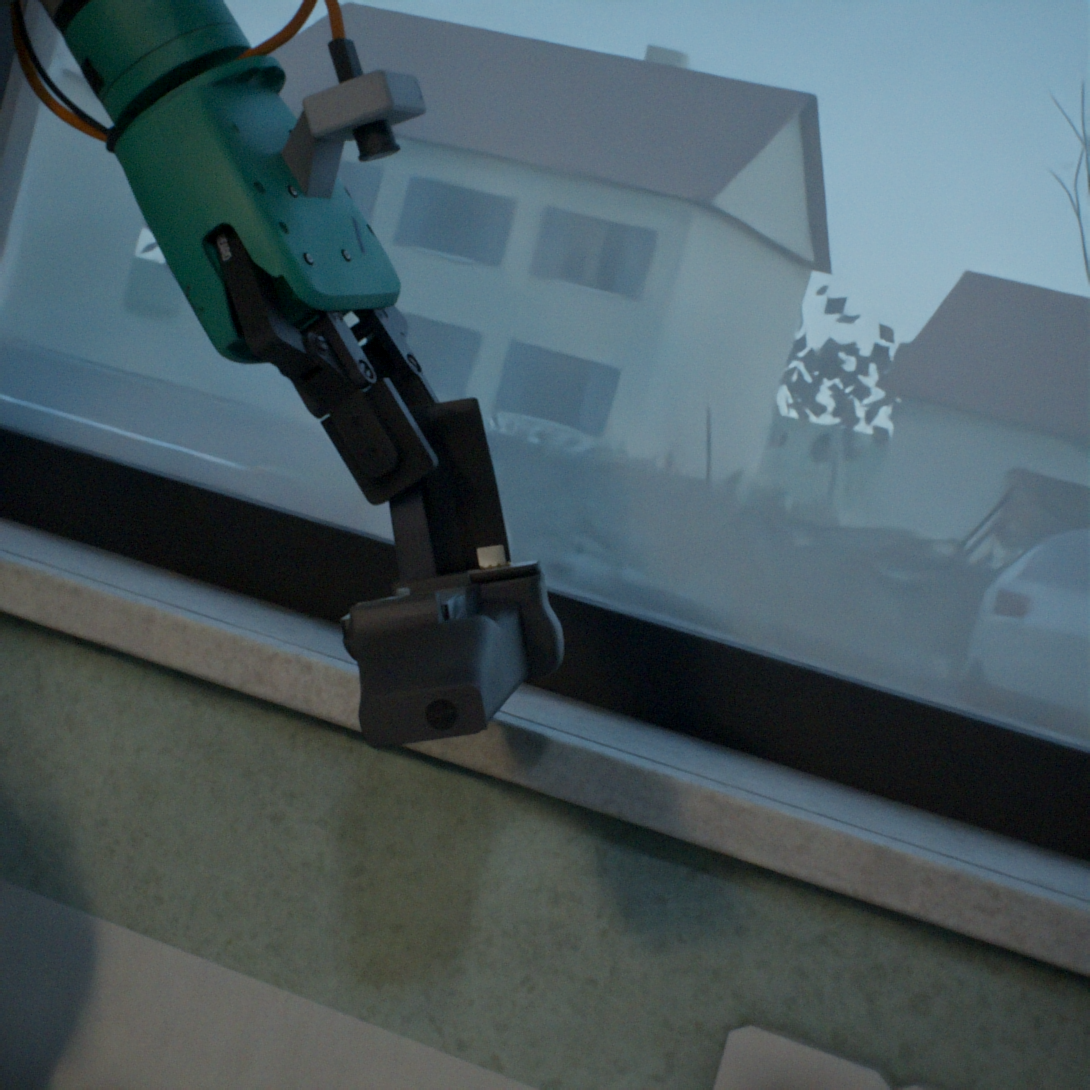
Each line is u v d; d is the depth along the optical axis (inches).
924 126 41.73
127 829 41.33
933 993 35.76
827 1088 35.89
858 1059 36.13
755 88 42.96
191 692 40.95
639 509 43.49
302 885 39.96
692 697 41.96
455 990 38.80
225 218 32.96
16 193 49.09
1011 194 41.08
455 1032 38.76
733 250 43.00
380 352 35.73
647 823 36.61
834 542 42.04
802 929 36.58
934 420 41.44
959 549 41.17
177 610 40.55
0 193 49.25
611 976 37.76
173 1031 40.81
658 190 43.61
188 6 34.11
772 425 42.57
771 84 42.85
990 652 40.89
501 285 44.75
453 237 45.18
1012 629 40.76
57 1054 41.69
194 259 33.17
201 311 33.25
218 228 33.23
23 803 42.19
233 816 40.53
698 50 43.42
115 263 48.09
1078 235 40.60
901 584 41.54
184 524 46.12
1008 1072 35.27
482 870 38.70
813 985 36.48
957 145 41.48
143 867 41.18
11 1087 42.03
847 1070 35.78
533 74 44.68
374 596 44.46
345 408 33.68
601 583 43.72
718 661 41.80
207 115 33.21
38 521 47.43
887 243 41.90
